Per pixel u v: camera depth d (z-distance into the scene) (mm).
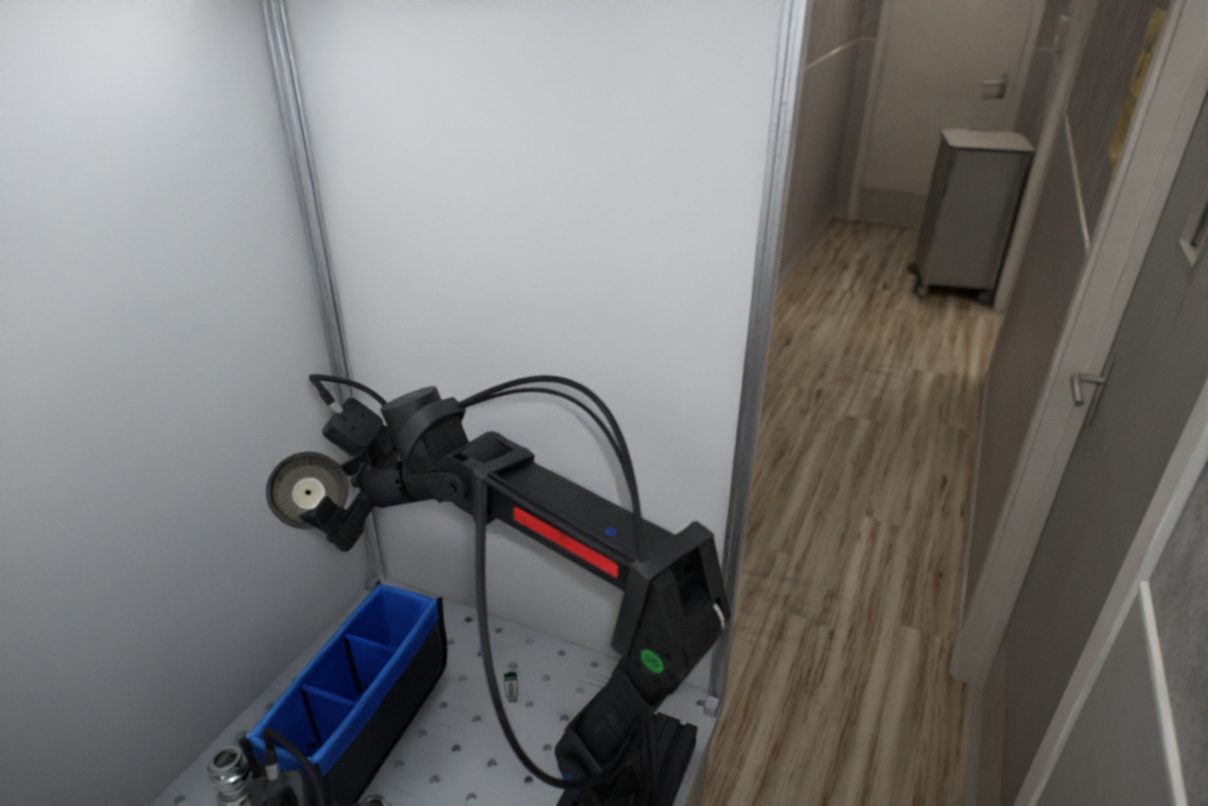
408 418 791
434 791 985
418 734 1060
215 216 871
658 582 629
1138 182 1517
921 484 3050
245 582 1034
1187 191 1375
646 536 678
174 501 902
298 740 988
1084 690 920
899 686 2226
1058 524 1760
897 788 1959
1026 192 4160
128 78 749
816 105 4517
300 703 980
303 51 893
